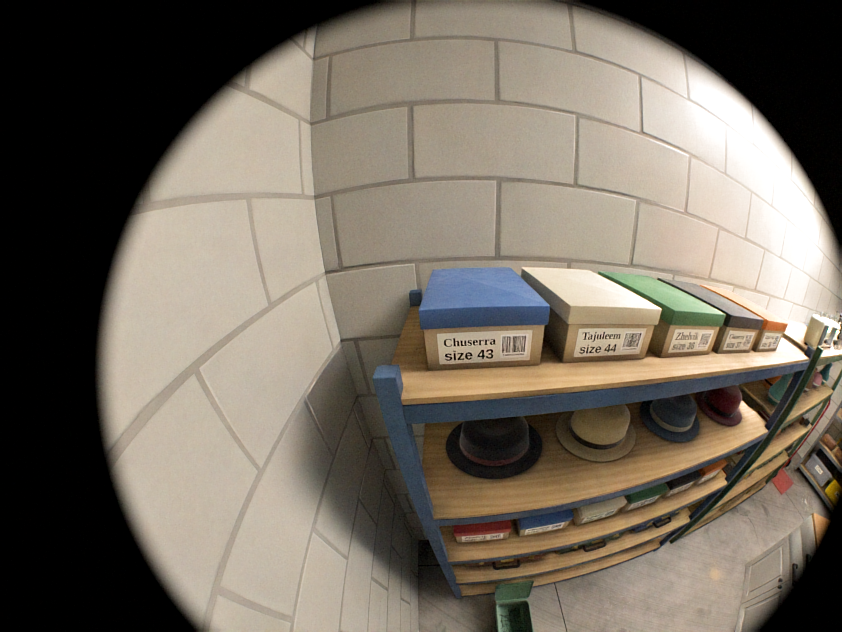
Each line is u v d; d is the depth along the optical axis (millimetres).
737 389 793
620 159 548
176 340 194
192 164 148
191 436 211
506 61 380
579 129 501
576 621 1103
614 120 477
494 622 1150
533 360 441
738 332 462
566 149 537
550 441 790
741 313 457
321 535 504
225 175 221
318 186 521
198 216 196
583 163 559
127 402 114
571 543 832
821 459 1301
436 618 1167
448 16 274
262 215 346
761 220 618
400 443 421
